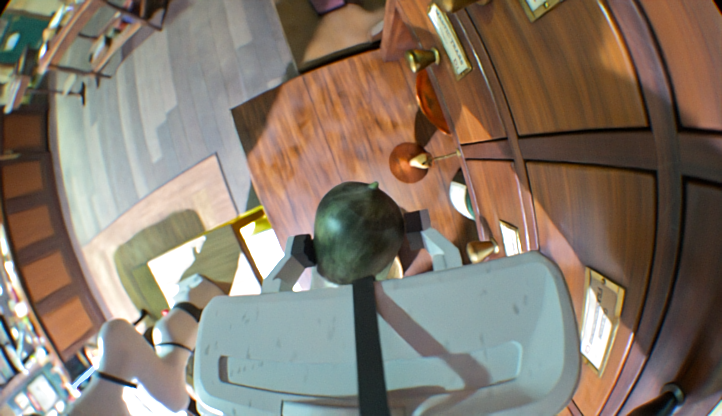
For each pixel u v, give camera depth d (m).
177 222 1.440
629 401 0.054
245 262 0.628
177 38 1.151
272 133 0.456
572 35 0.059
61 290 1.246
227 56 1.204
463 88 0.184
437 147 0.457
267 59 1.216
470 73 0.160
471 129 0.204
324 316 0.111
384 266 0.148
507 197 0.183
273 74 1.238
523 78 0.106
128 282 1.582
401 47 0.364
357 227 0.127
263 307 0.124
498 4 0.089
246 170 1.364
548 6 0.059
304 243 0.158
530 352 0.071
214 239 0.616
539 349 0.070
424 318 0.096
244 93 1.262
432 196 0.478
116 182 1.388
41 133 1.116
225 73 1.230
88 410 0.153
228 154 1.344
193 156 1.346
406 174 0.358
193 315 0.517
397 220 0.136
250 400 0.091
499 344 0.079
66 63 1.068
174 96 1.254
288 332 0.110
